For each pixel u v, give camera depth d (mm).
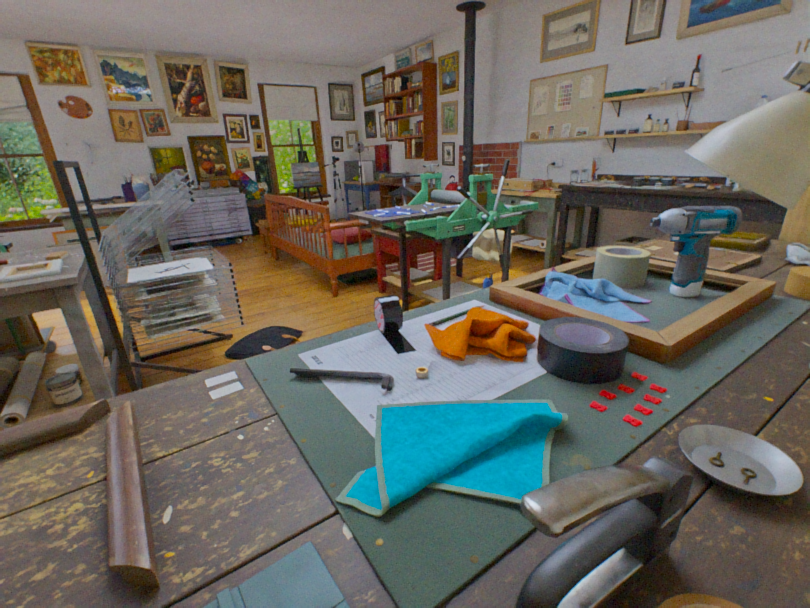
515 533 352
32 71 5049
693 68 3228
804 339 673
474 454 429
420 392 562
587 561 253
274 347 2644
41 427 495
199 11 4273
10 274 1620
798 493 384
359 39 5561
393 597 306
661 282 962
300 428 499
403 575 321
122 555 327
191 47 5609
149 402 573
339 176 7749
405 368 626
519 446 450
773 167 491
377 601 307
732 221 790
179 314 2104
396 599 304
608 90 3810
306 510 388
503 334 633
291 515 383
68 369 2006
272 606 302
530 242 4493
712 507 373
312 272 4439
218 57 6110
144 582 324
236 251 5603
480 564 327
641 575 312
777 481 392
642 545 303
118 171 5817
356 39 5554
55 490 424
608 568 304
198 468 447
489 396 546
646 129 3498
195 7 4159
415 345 699
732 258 1096
